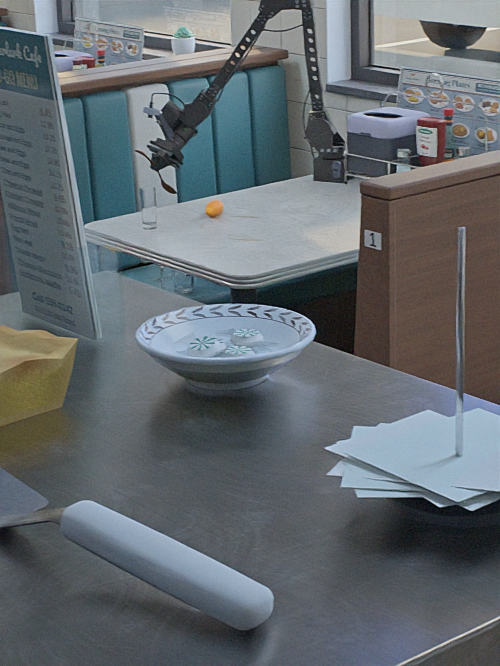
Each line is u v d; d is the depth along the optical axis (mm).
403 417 1002
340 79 5219
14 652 740
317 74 4710
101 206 4911
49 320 1191
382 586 790
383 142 4589
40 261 1172
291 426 994
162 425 1002
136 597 787
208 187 5155
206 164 5134
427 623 754
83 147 4836
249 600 744
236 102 5169
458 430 875
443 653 735
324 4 5125
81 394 1058
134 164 4971
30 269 1188
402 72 4822
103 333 1177
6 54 1115
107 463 947
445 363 3621
